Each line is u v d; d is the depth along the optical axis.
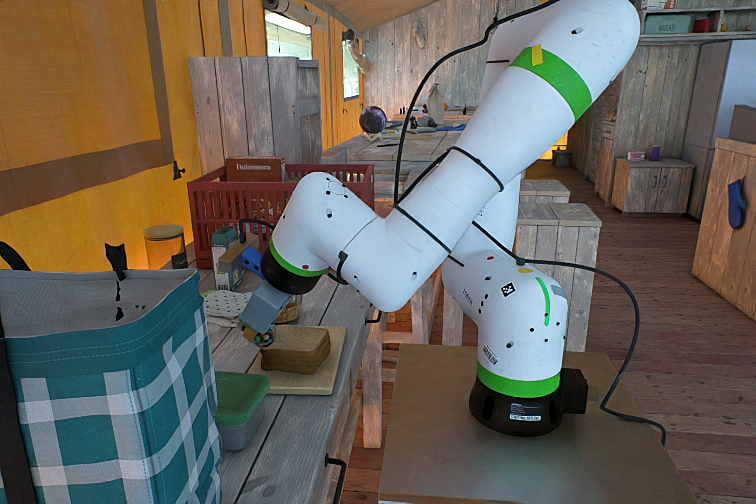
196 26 2.059
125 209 1.610
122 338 0.468
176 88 1.902
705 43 5.416
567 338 2.819
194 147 2.053
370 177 1.862
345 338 1.202
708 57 5.269
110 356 0.467
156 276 0.658
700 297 3.599
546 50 0.712
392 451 0.821
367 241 0.736
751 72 4.920
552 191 3.299
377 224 0.753
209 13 2.165
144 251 1.723
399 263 0.728
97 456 0.495
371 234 0.740
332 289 1.484
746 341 3.006
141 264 1.712
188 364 0.580
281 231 0.792
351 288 1.489
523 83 0.712
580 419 0.895
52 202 1.300
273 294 0.862
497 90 0.734
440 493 0.738
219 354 1.139
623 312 3.377
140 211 1.688
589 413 0.911
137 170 1.645
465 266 0.941
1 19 1.128
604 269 4.134
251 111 1.948
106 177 1.480
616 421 0.890
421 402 0.943
